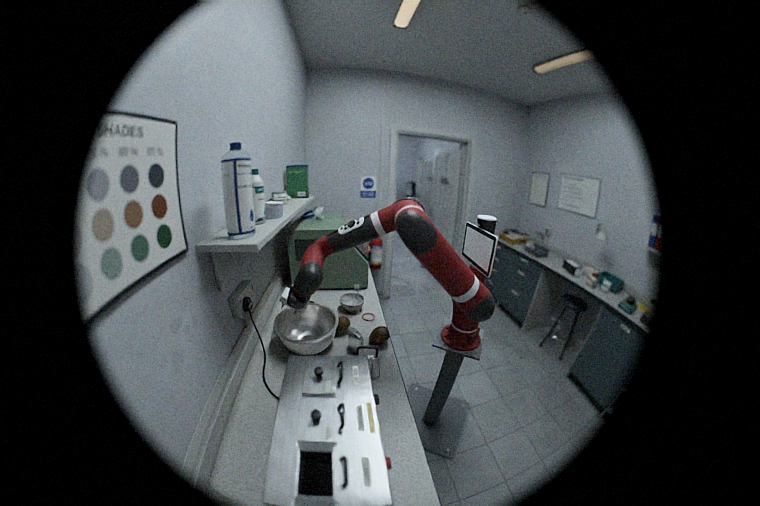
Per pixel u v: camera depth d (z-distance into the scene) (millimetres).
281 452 321
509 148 2435
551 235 2193
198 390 408
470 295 637
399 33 1280
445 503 652
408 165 8683
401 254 4487
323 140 2203
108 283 194
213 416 427
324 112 2103
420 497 314
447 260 604
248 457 383
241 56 575
